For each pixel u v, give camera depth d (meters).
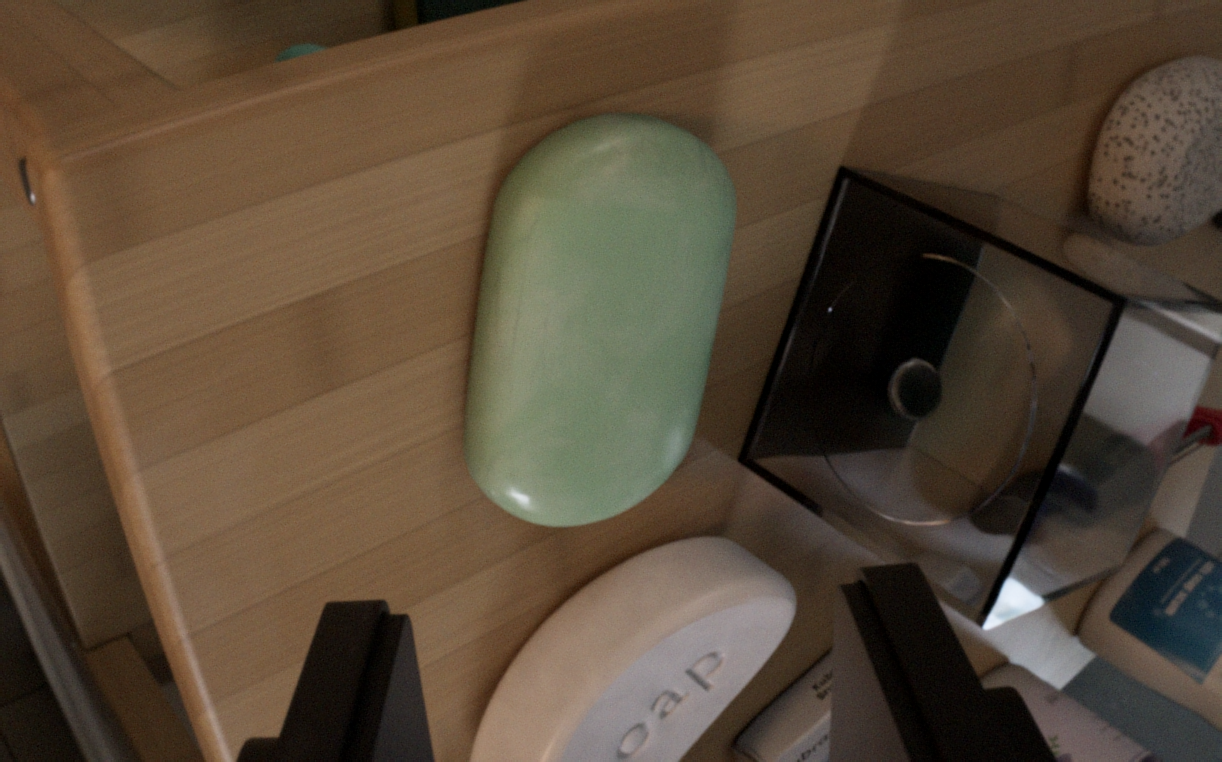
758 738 0.355
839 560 0.351
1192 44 0.367
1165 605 0.527
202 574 0.201
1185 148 0.328
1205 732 1.420
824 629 0.365
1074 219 0.357
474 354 0.214
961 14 0.272
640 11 0.210
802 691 0.364
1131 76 0.345
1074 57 0.316
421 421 0.219
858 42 0.252
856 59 0.254
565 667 0.257
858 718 0.096
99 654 0.571
